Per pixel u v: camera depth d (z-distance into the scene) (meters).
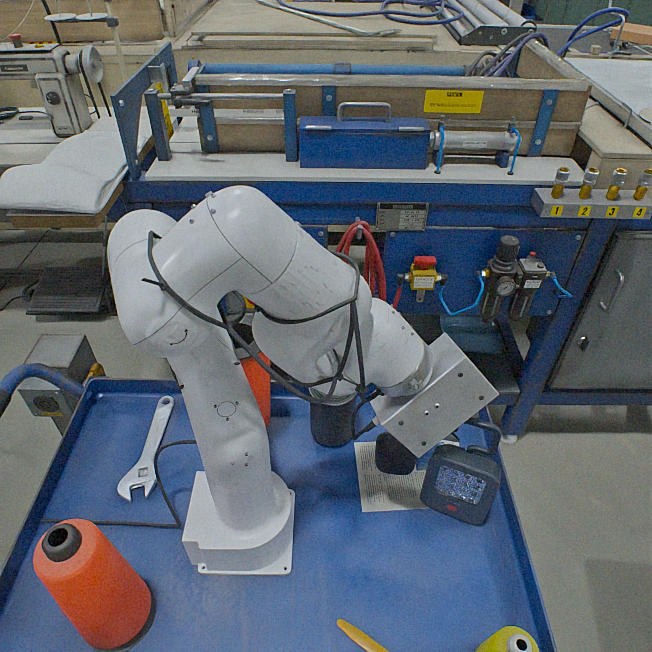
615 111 1.134
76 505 0.758
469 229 1.101
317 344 0.481
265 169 1.046
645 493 1.505
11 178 0.882
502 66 1.267
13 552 0.668
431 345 0.623
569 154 1.106
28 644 0.614
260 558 0.663
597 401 1.506
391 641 0.623
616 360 1.346
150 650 0.613
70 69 1.493
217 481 0.571
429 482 0.717
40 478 1.533
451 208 1.072
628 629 1.223
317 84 1.014
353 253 2.473
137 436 0.854
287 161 1.073
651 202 0.990
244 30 1.926
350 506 0.761
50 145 1.572
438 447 0.693
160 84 1.179
